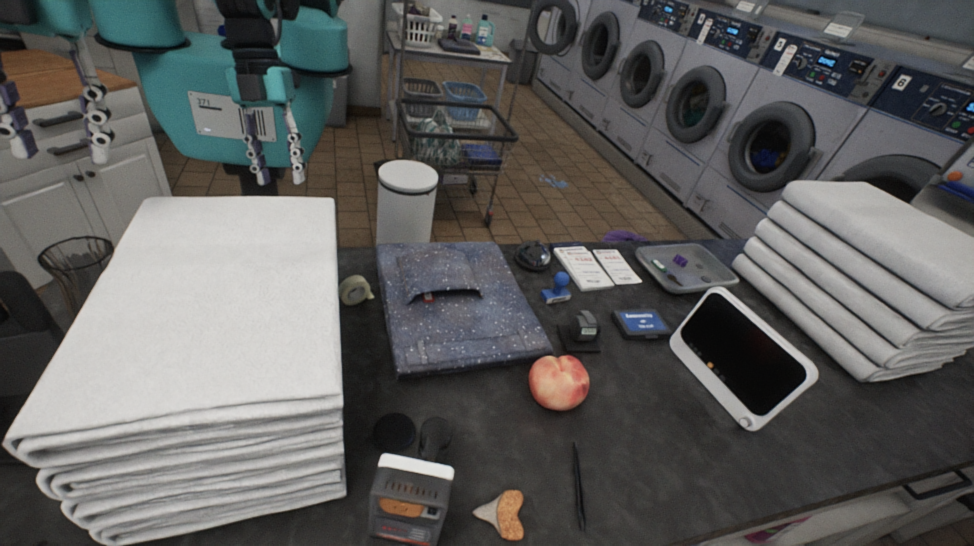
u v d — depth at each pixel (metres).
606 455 0.645
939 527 1.832
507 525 0.533
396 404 0.653
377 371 0.693
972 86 1.924
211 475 0.415
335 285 0.507
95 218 2.129
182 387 0.372
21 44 2.967
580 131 4.899
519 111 5.192
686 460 0.661
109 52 2.873
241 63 0.631
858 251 0.861
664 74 3.632
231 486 0.434
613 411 0.710
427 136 2.496
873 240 0.823
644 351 0.832
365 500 0.540
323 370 0.410
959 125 1.961
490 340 0.728
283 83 0.652
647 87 3.784
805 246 0.956
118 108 2.058
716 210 3.205
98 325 0.407
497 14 6.805
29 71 1.977
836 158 2.430
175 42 0.939
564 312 0.881
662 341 0.863
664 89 3.665
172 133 1.030
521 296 0.833
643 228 3.441
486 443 0.628
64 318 0.671
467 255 0.907
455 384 0.699
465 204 3.258
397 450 0.590
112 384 0.364
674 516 0.590
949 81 1.992
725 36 3.082
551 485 0.595
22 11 0.363
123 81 2.071
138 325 0.414
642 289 0.989
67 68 2.075
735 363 0.732
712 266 1.095
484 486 0.578
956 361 0.976
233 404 0.372
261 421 0.395
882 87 2.224
